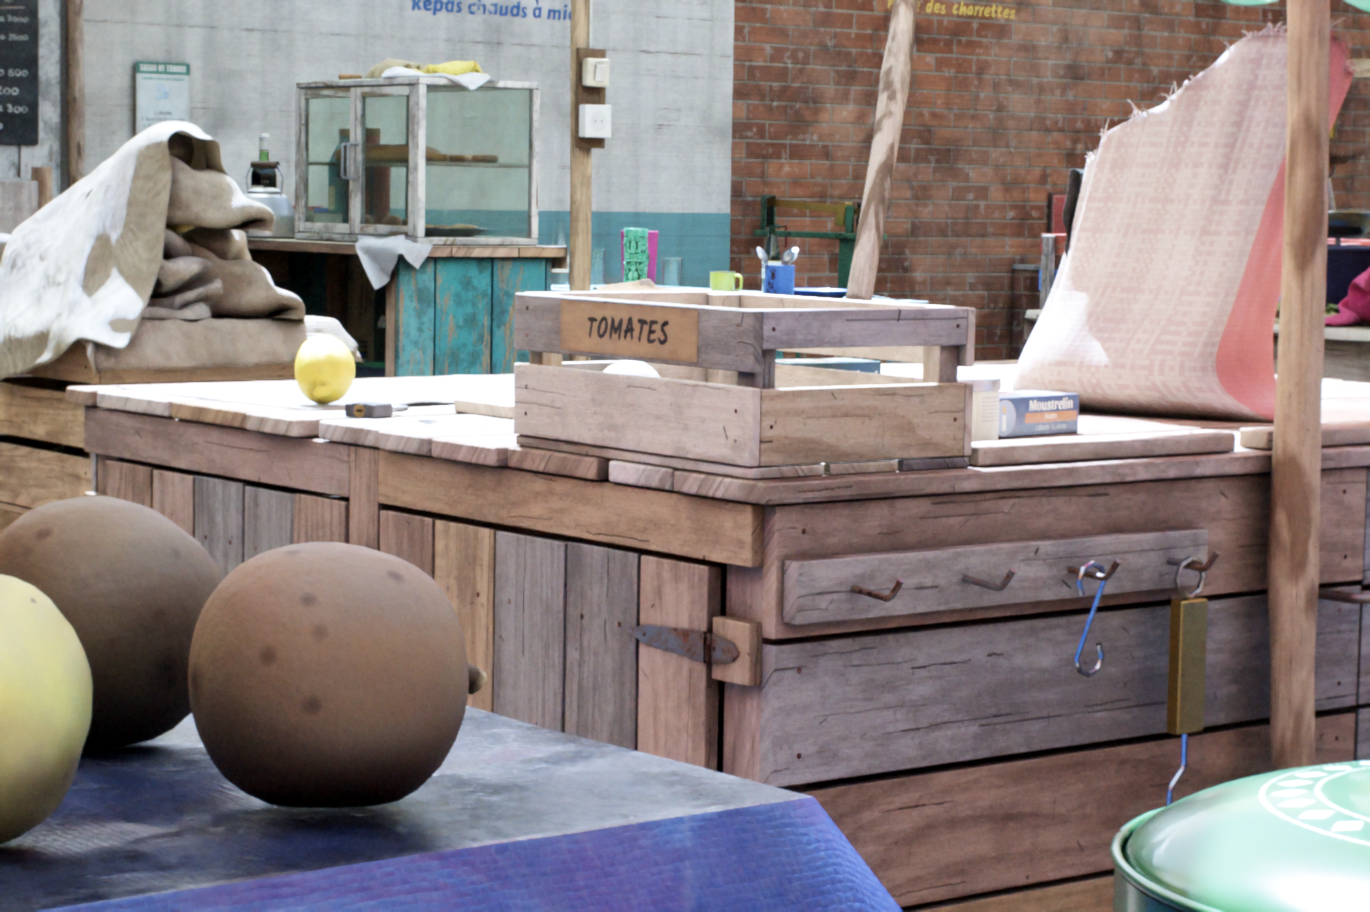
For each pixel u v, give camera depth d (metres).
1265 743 3.217
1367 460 3.269
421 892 0.628
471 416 3.464
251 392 3.798
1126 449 3.058
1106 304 3.693
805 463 2.798
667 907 0.661
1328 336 5.967
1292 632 3.140
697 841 0.675
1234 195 3.561
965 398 2.915
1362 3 12.489
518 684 3.079
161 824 0.658
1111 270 3.685
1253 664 3.195
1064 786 3.029
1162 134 3.599
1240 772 3.196
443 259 7.597
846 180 12.340
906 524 2.863
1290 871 1.197
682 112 11.779
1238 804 1.292
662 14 11.677
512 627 3.083
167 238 5.639
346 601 0.654
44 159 10.055
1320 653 3.262
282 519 3.452
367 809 0.680
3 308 5.761
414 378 4.121
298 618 0.651
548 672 3.035
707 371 3.204
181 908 0.596
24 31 9.953
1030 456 2.973
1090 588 2.996
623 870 0.660
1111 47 13.243
